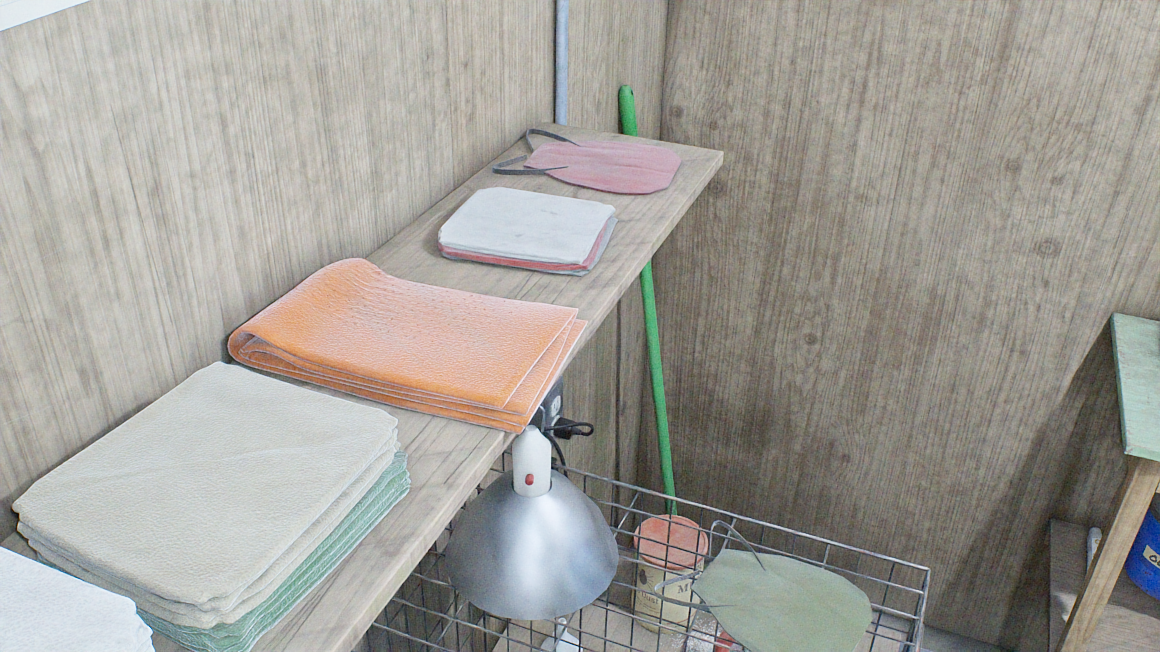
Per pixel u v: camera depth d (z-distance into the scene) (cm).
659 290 216.8
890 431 211.4
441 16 109.0
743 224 201.4
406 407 81.8
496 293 98.8
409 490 73.4
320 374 84.2
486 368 83.3
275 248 90.4
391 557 67.4
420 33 105.7
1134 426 150.3
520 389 81.9
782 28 179.4
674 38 188.2
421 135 110.7
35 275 66.2
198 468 65.8
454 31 112.5
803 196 193.5
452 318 90.3
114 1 67.3
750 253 203.9
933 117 176.7
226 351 87.0
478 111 122.5
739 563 117.5
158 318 78.2
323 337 86.8
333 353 84.8
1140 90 161.5
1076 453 197.1
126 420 77.2
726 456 231.7
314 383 84.6
